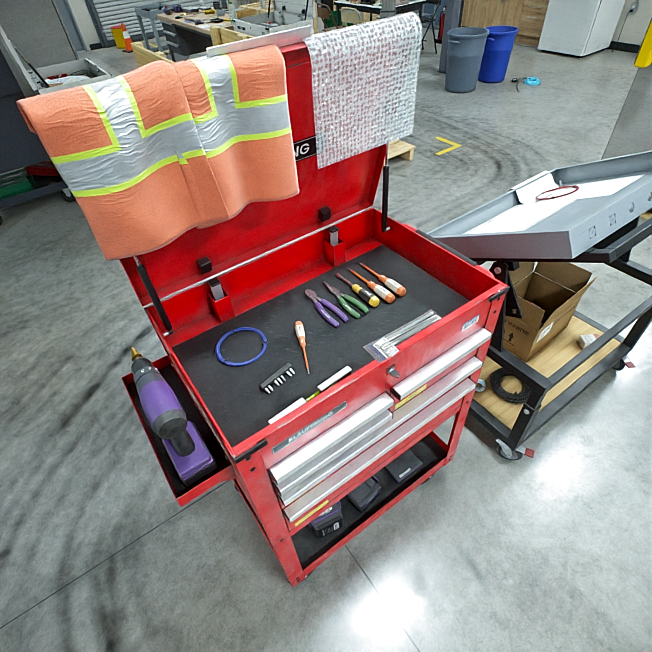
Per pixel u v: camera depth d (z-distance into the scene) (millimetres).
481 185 3589
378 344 1076
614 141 3057
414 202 3465
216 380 1043
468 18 7147
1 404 2261
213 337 1151
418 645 1410
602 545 1584
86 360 2449
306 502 1042
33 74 3587
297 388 1009
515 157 3919
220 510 1776
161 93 693
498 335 1523
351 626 1460
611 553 1564
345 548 1638
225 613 1513
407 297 1212
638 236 1151
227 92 770
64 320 2714
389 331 1122
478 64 5080
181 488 903
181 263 1092
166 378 1124
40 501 1859
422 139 4356
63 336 2608
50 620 1535
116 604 1556
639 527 1620
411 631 1438
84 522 1780
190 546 1683
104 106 659
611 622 1418
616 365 2120
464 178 3698
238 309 1229
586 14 5634
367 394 949
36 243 3415
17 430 2135
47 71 3629
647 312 1879
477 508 1711
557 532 1627
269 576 1587
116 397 2241
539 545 1599
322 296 1241
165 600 1555
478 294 1148
